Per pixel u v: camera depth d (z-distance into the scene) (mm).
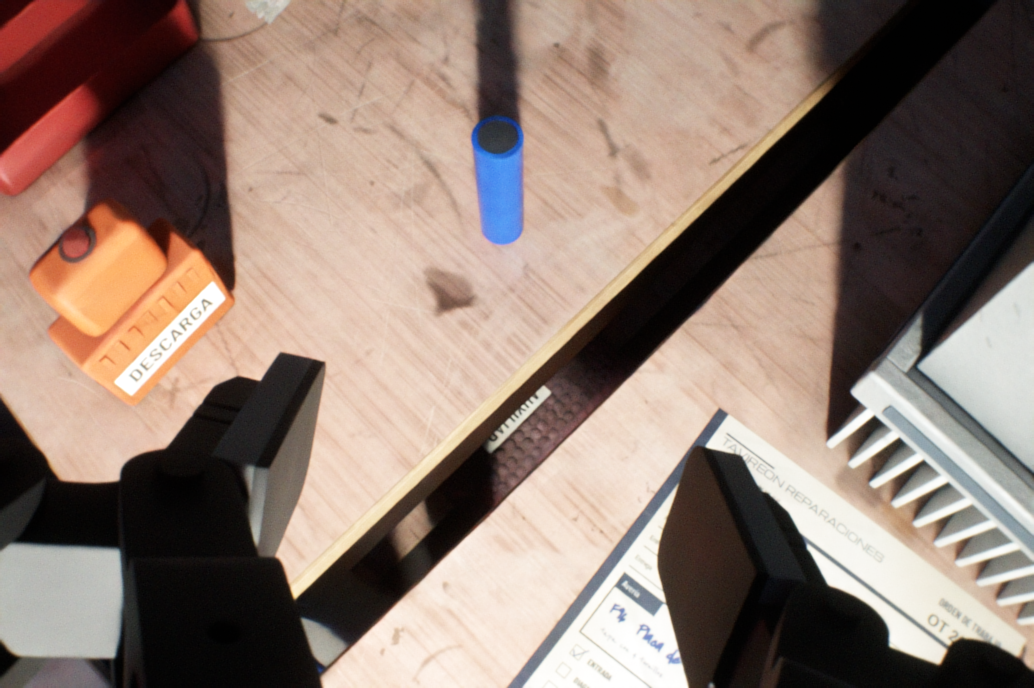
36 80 403
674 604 129
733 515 115
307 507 336
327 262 369
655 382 348
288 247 372
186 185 384
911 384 259
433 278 365
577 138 385
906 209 369
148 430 348
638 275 403
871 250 363
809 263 362
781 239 366
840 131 872
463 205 376
